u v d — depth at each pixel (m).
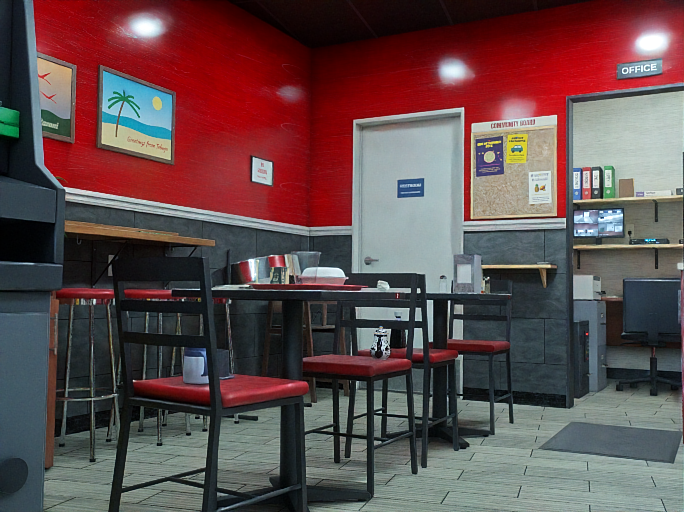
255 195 5.360
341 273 2.647
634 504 2.697
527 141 5.173
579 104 7.093
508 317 4.366
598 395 5.654
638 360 6.736
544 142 5.117
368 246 5.835
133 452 3.442
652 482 3.021
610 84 4.946
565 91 5.084
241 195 5.211
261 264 4.482
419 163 5.663
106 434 3.865
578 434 4.014
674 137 6.684
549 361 5.047
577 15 5.071
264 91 5.476
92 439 3.250
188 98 4.727
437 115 5.544
